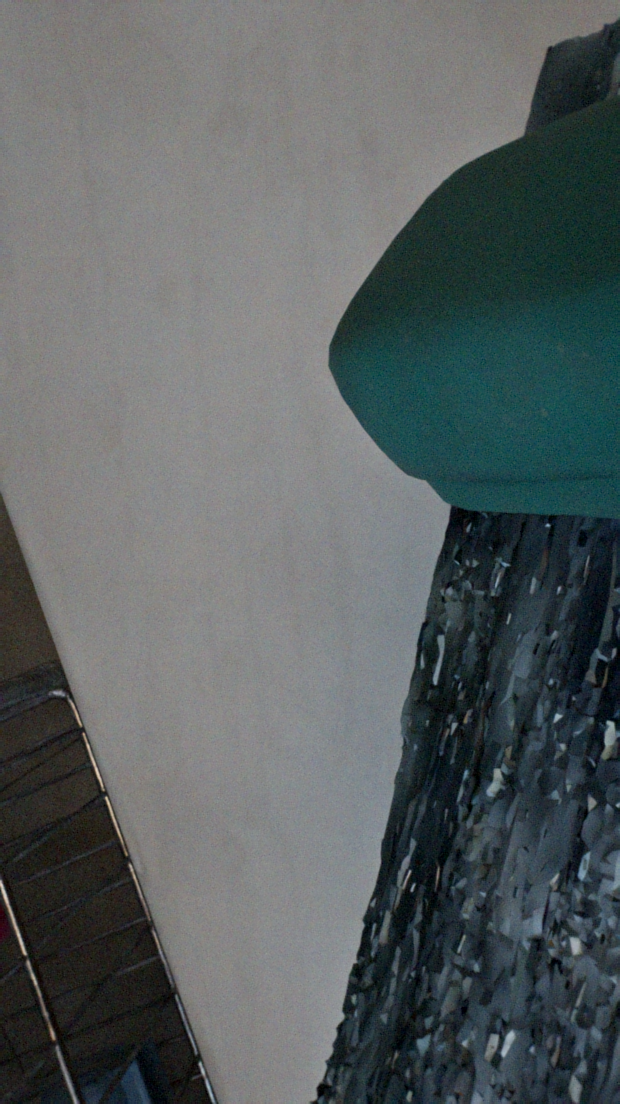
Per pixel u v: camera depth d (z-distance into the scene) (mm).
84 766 592
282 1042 265
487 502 55
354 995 68
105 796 554
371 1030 65
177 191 270
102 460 274
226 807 268
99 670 274
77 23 275
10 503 279
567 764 56
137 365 272
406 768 71
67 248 275
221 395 268
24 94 277
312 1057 264
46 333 276
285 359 265
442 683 71
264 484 266
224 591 268
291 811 265
